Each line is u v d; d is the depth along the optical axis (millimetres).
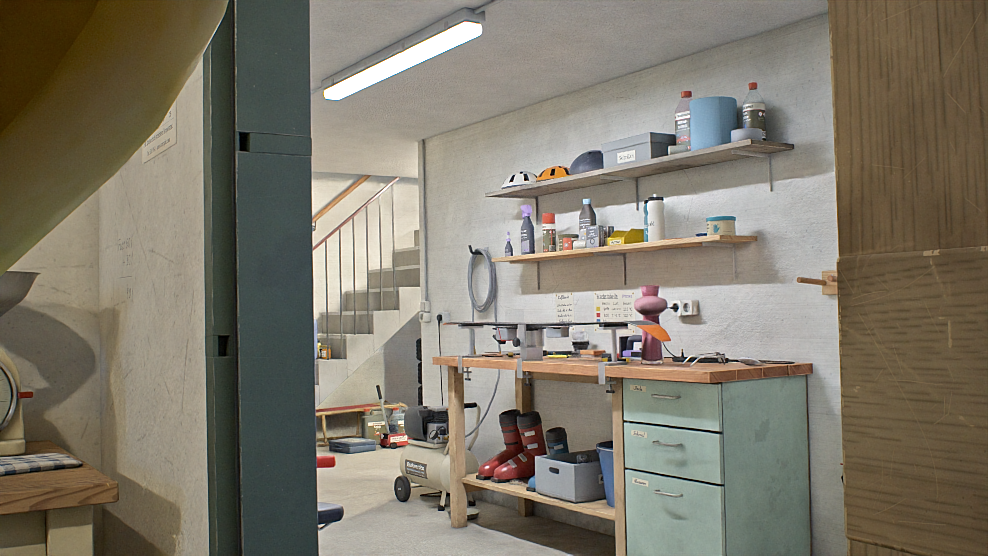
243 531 1287
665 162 4014
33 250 1871
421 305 6069
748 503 3463
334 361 7418
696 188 4172
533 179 4917
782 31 3783
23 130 229
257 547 1297
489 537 4653
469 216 5687
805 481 3640
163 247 1533
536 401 5134
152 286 1589
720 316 4055
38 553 1343
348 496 5776
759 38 3880
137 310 1673
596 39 3923
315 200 8466
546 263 5064
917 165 374
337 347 7618
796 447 3620
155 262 1574
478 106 5173
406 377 8885
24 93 224
